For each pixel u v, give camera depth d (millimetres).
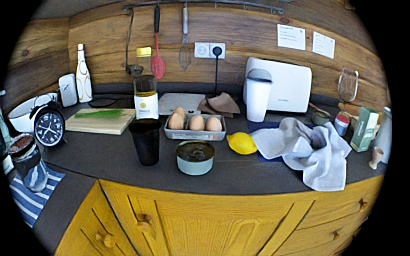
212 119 455
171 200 321
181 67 815
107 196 384
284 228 361
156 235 409
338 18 579
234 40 738
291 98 610
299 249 438
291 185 314
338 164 331
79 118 551
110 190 332
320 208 324
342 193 293
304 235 385
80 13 699
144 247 465
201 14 698
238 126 550
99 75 859
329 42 654
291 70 569
